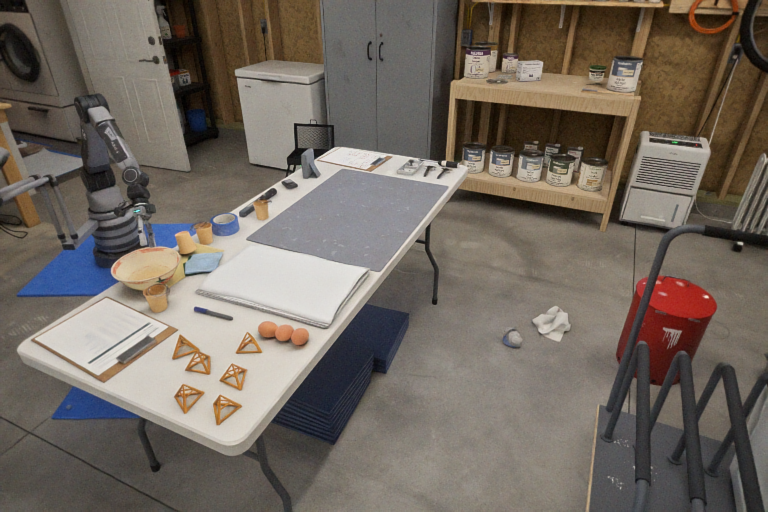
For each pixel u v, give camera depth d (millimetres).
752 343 2405
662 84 3418
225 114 5025
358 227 1880
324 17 3585
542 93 3112
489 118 3900
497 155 3513
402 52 3469
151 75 3934
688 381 1343
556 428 1979
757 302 2687
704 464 1681
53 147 4914
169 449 1902
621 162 3111
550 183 3462
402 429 1978
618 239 3286
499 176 3582
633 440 1765
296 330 1304
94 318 1412
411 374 2237
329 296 1471
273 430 1976
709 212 3561
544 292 2775
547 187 3433
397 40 3442
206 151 4796
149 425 2000
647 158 3151
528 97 3157
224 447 1063
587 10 3393
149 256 1597
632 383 2184
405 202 2068
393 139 3830
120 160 1452
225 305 1471
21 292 1767
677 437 1775
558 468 1825
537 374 2233
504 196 3555
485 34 3742
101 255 1897
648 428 1214
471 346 2395
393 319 2418
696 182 3099
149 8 3639
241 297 1476
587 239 3288
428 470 1820
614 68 3021
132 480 1790
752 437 1515
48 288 1788
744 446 1165
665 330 2025
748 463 1126
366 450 1895
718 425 1988
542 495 1734
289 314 1413
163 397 1165
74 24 3940
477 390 2153
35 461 1859
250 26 4502
